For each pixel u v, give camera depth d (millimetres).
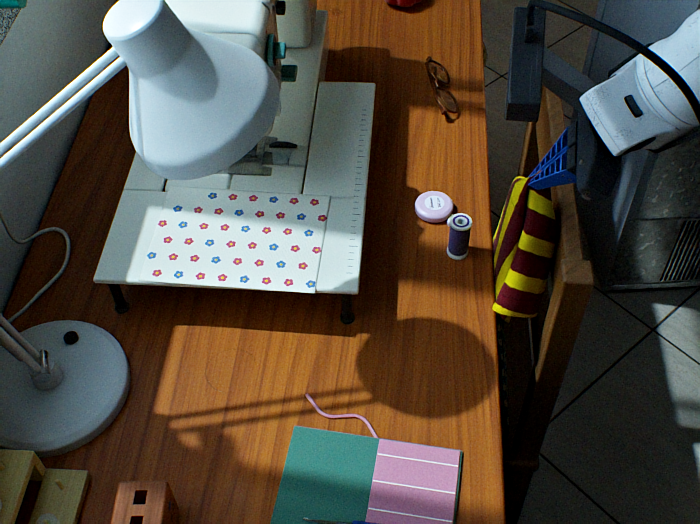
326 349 976
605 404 1786
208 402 935
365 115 1126
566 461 1705
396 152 1185
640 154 1672
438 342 979
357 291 940
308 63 1200
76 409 910
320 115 1128
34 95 1110
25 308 1017
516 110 758
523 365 1320
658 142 782
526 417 1128
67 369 940
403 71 1300
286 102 1147
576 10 2697
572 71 799
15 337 876
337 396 936
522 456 1209
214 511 854
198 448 899
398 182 1147
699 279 1938
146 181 1055
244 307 1017
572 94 798
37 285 1045
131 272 962
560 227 973
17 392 924
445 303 1015
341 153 1081
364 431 908
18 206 1077
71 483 864
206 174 698
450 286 1031
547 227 959
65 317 1013
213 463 888
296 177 1054
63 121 1207
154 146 693
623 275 1915
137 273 961
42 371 901
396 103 1252
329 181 1049
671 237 1821
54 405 913
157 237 995
